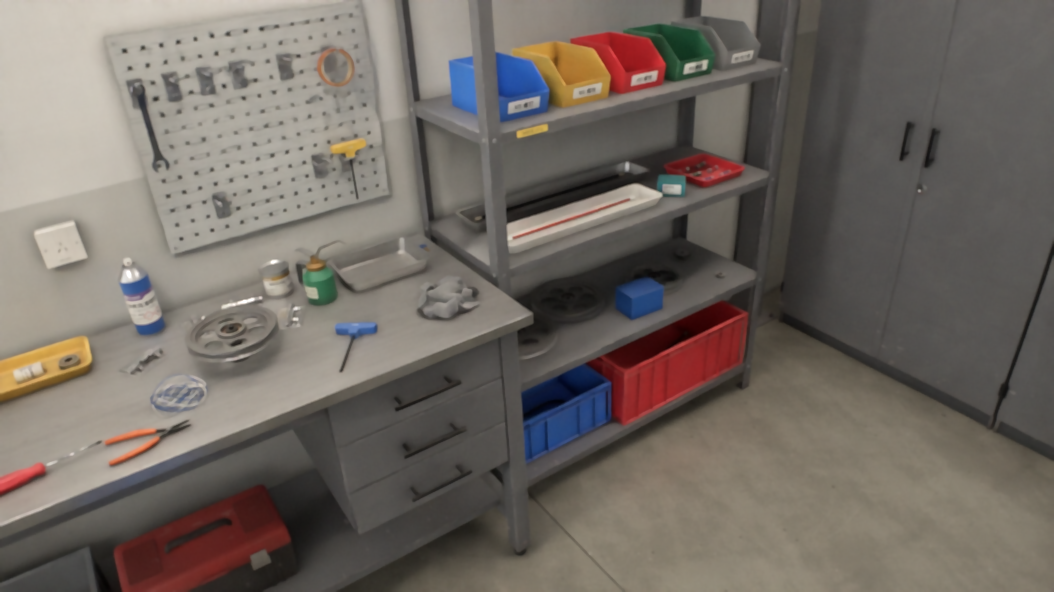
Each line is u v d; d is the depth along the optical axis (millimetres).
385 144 1982
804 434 2533
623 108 1862
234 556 1731
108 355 1635
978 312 2378
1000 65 2075
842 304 2842
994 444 2429
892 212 2532
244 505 1855
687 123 2611
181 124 1643
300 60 1741
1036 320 2223
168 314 1789
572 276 2604
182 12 1569
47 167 1535
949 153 2292
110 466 1302
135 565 1692
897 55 2330
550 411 2264
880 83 2413
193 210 1735
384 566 2120
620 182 2283
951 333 2486
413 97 1922
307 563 1906
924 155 2365
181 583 1673
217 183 1762
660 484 2360
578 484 2379
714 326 2760
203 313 1785
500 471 2281
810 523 2180
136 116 1581
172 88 1599
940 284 2464
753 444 2503
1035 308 2215
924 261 2488
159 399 1430
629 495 2324
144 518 2002
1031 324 2240
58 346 1634
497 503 2094
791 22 2101
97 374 1568
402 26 1837
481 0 1511
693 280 2527
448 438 1694
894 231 2549
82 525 1902
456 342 1616
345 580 1864
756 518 2210
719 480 2361
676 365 2488
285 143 1801
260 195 1817
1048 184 2069
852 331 2843
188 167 1689
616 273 2599
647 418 2483
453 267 1937
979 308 2371
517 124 1725
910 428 2527
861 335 2812
